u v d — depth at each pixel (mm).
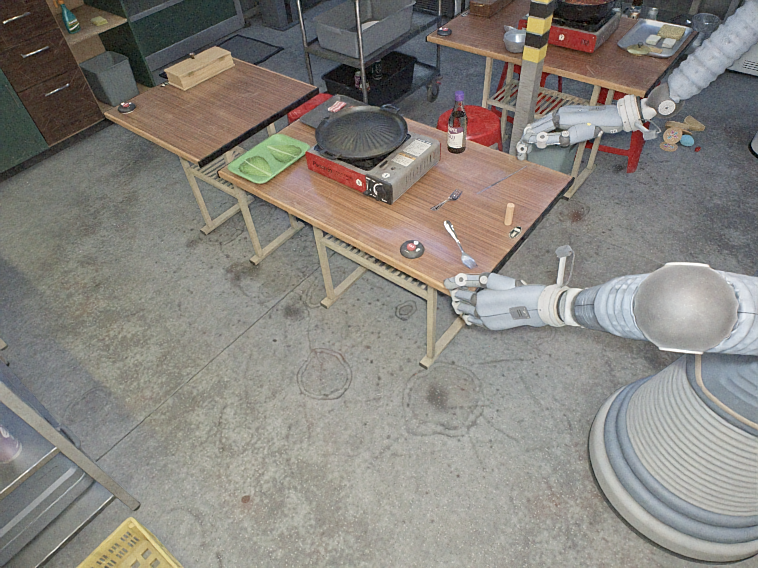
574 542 1649
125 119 2136
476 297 1167
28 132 3136
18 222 2925
